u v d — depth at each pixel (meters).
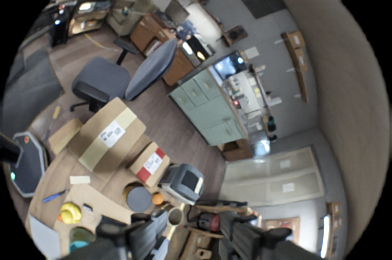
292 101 1.666
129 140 0.344
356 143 0.431
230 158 2.658
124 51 0.759
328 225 0.402
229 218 0.068
